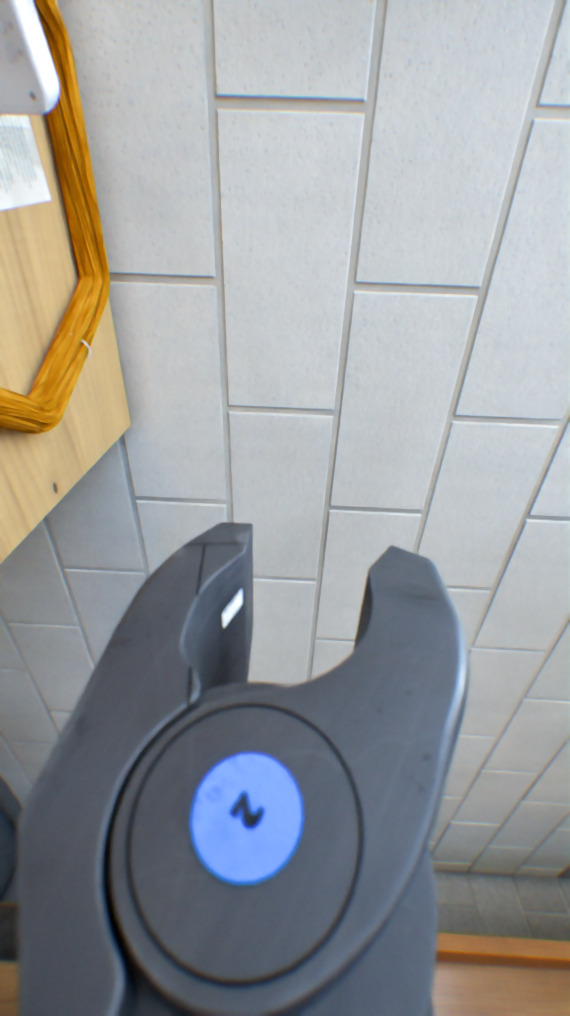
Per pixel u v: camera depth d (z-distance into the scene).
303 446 0.777
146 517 0.881
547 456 0.770
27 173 0.444
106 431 0.663
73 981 0.051
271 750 0.075
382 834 0.065
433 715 0.081
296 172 0.560
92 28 0.496
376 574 0.124
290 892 0.058
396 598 0.113
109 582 0.988
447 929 1.711
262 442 0.776
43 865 0.060
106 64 0.512
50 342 0.501
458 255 0.603
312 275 0.625
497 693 1.157
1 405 0.368
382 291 0.635
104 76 0.518
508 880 1.851
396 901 0.058
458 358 0.681
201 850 0.062
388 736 0.078
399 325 0.658
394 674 0.089
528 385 0.699
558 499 0.815
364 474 0.803
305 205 0.579
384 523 0.863
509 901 1.791
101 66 0.513
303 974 0.052
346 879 0.060
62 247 0.516
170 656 0.091
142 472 0.822
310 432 0.761
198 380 0.719
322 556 0.921
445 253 0.603
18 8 0.310
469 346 0.672
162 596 0.108
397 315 0.650
